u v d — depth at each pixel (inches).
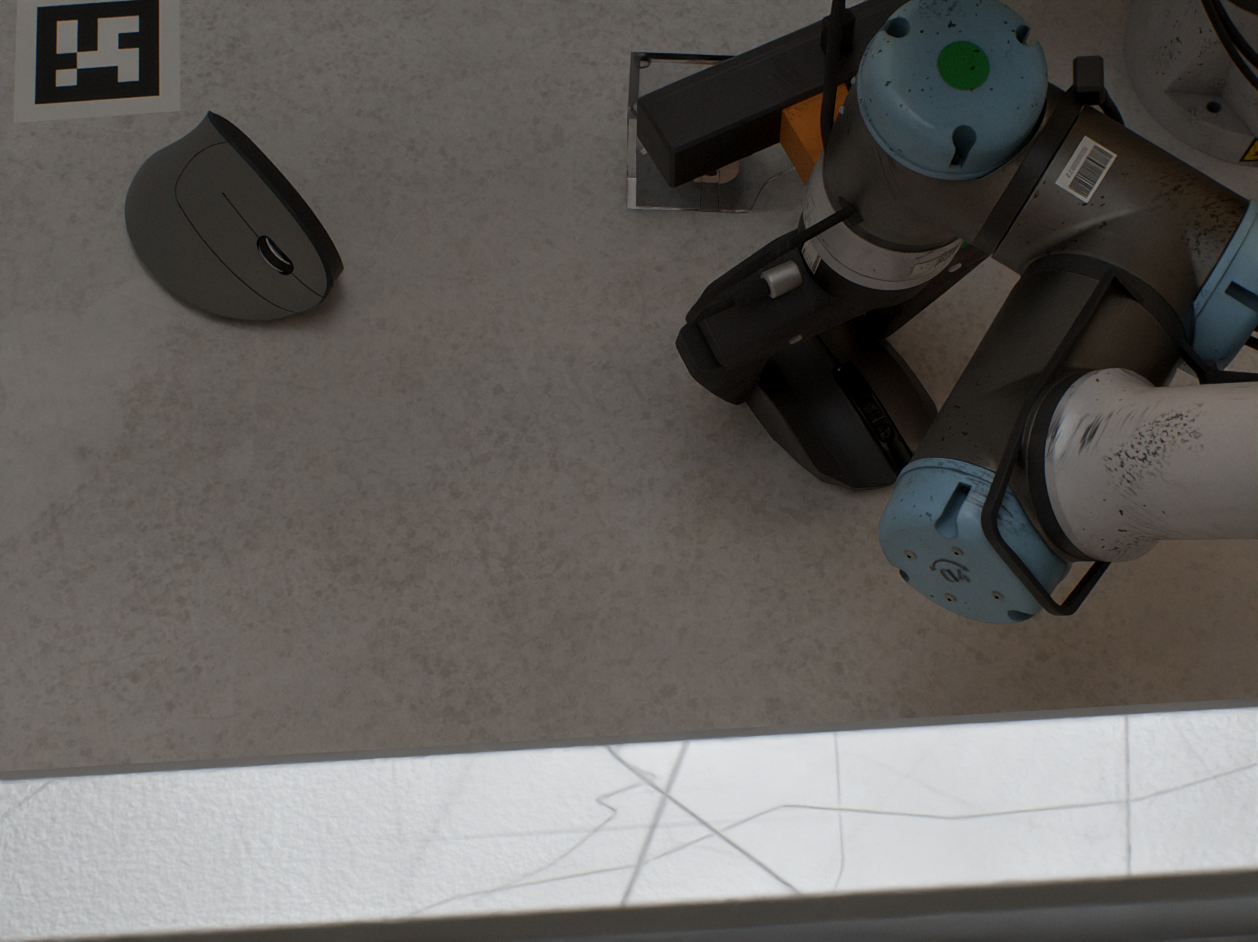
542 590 51.05
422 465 52.30
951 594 40.67
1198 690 49.93
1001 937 8.61
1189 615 50.62
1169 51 54.53
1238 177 55.05
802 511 51.73
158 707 50.07
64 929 8.40
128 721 49.95
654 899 8.42
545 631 50.66
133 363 53.43
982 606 40.50
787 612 50.77
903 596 50.88
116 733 49.85
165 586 51.20
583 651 50.46
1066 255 41.47
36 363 53.46
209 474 52.28
